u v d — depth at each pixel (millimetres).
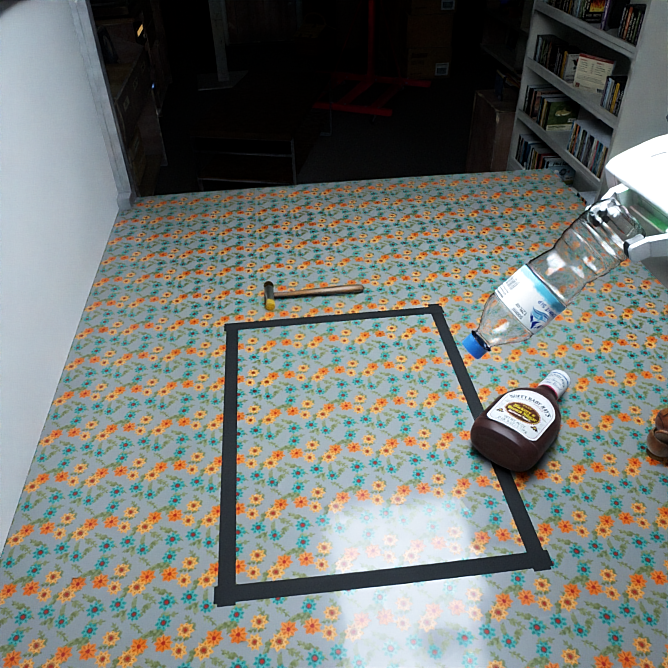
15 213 986
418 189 1710
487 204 1631
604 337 1182
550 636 733
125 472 946
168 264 1425
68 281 1211
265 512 885
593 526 853
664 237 517
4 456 874
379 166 3960
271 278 1368
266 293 1288
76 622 758
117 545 845
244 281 1361
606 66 2053
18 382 944
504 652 720
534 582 790
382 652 724
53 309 1118
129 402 1068
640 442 972
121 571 814
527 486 910
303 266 1405
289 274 1380
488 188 1708
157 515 883
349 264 1408
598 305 1265
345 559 823
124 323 1249
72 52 1349
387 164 3983
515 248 1450
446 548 832
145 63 3551
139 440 998
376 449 974
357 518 874
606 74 2065
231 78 5571
